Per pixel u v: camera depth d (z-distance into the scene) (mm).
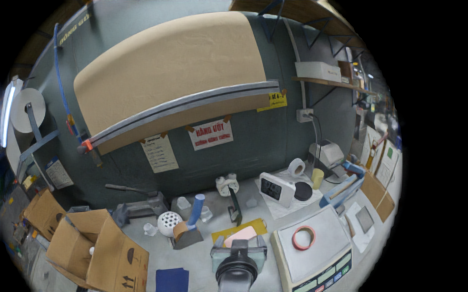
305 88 471
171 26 224
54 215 585
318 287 126
